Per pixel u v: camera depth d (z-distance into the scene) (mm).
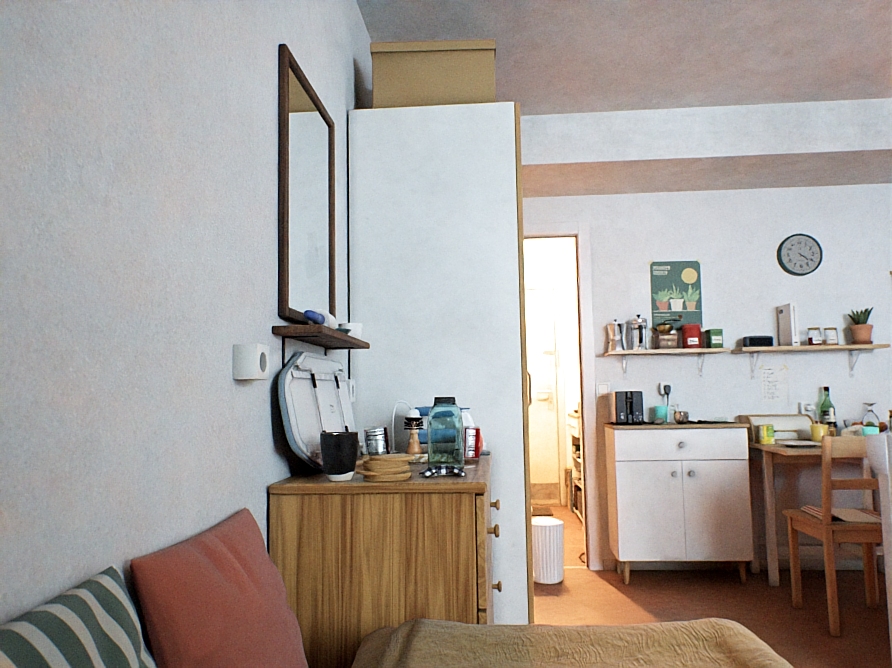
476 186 2242
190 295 1108
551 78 3174
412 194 2256
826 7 2626
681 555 3603
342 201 2217
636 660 1060
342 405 1865
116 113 904
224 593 969
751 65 3084
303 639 1399
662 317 4055
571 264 6427
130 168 935
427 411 2083
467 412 2077
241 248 1333
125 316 914
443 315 2215
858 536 2869
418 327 2217
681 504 3624
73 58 814
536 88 3275
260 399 1417
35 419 732
